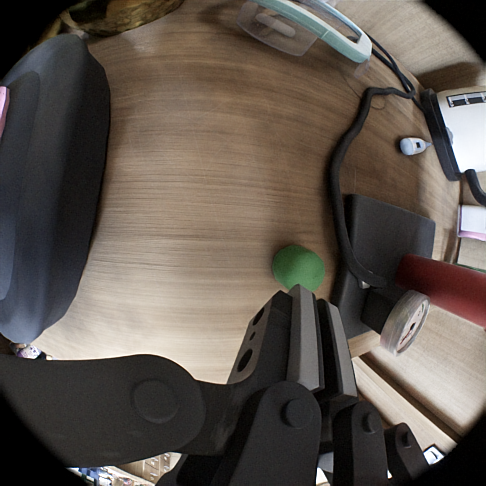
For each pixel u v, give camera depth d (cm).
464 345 15.7
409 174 12.8
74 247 5.7
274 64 8.5
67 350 7.6
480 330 12.2
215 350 10.4
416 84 12.7
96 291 8.1
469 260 21.0
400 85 11.6
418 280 9.6
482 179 15.1
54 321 5.5
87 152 5.1
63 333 7.5
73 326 7.7
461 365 13.6
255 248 10.0
